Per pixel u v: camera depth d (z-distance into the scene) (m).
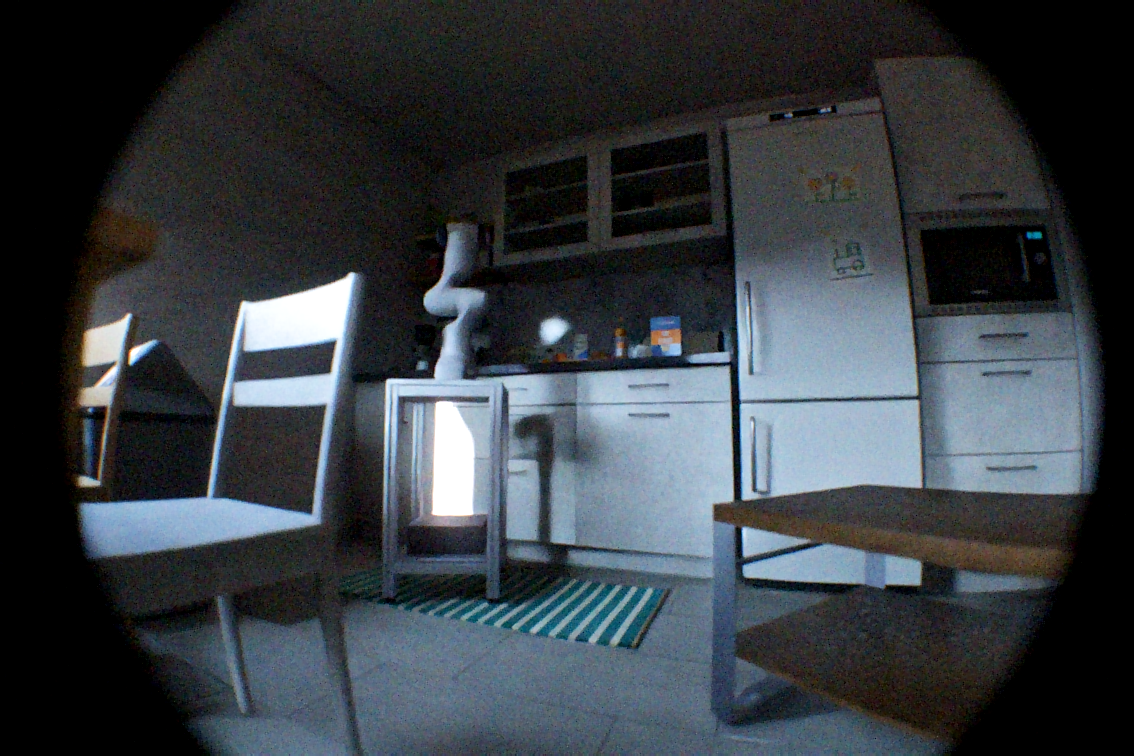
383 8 1.794
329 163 2.290
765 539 1.579
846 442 1.518
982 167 1.488
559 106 2.517
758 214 1.691
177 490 1.237
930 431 1.498
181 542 0.468
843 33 1.880
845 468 1.511
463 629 1.303
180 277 1.601
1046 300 1.417
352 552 2.112
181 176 1.576
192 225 1.637
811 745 0.748
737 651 0.836
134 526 0.513
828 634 0.885
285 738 0.733
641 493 1.859
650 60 2.157
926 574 1.495
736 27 1.920
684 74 2.246
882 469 1.468
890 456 1.463
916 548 0.576
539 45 2.066
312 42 1.939
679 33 1.977
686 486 1.799
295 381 0.765
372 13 1.815
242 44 1.747
